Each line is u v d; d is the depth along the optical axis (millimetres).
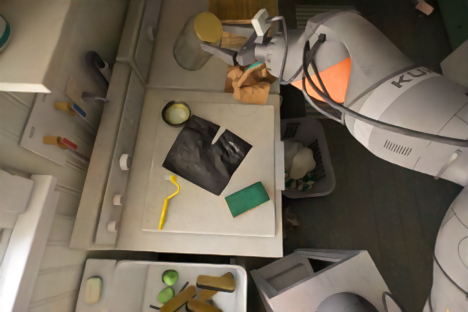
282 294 808
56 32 397
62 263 793
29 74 370
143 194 960
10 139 592
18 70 372
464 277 234
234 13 1264
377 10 2526
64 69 765
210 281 1094
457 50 2080
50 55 382
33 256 604
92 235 757
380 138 345
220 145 1001
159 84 1128
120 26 1106
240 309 957
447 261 250
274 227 900
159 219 906
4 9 412
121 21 1114
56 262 766
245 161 983
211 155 988
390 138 332
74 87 804
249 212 917
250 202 882
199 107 1062
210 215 912
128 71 956
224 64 1168
